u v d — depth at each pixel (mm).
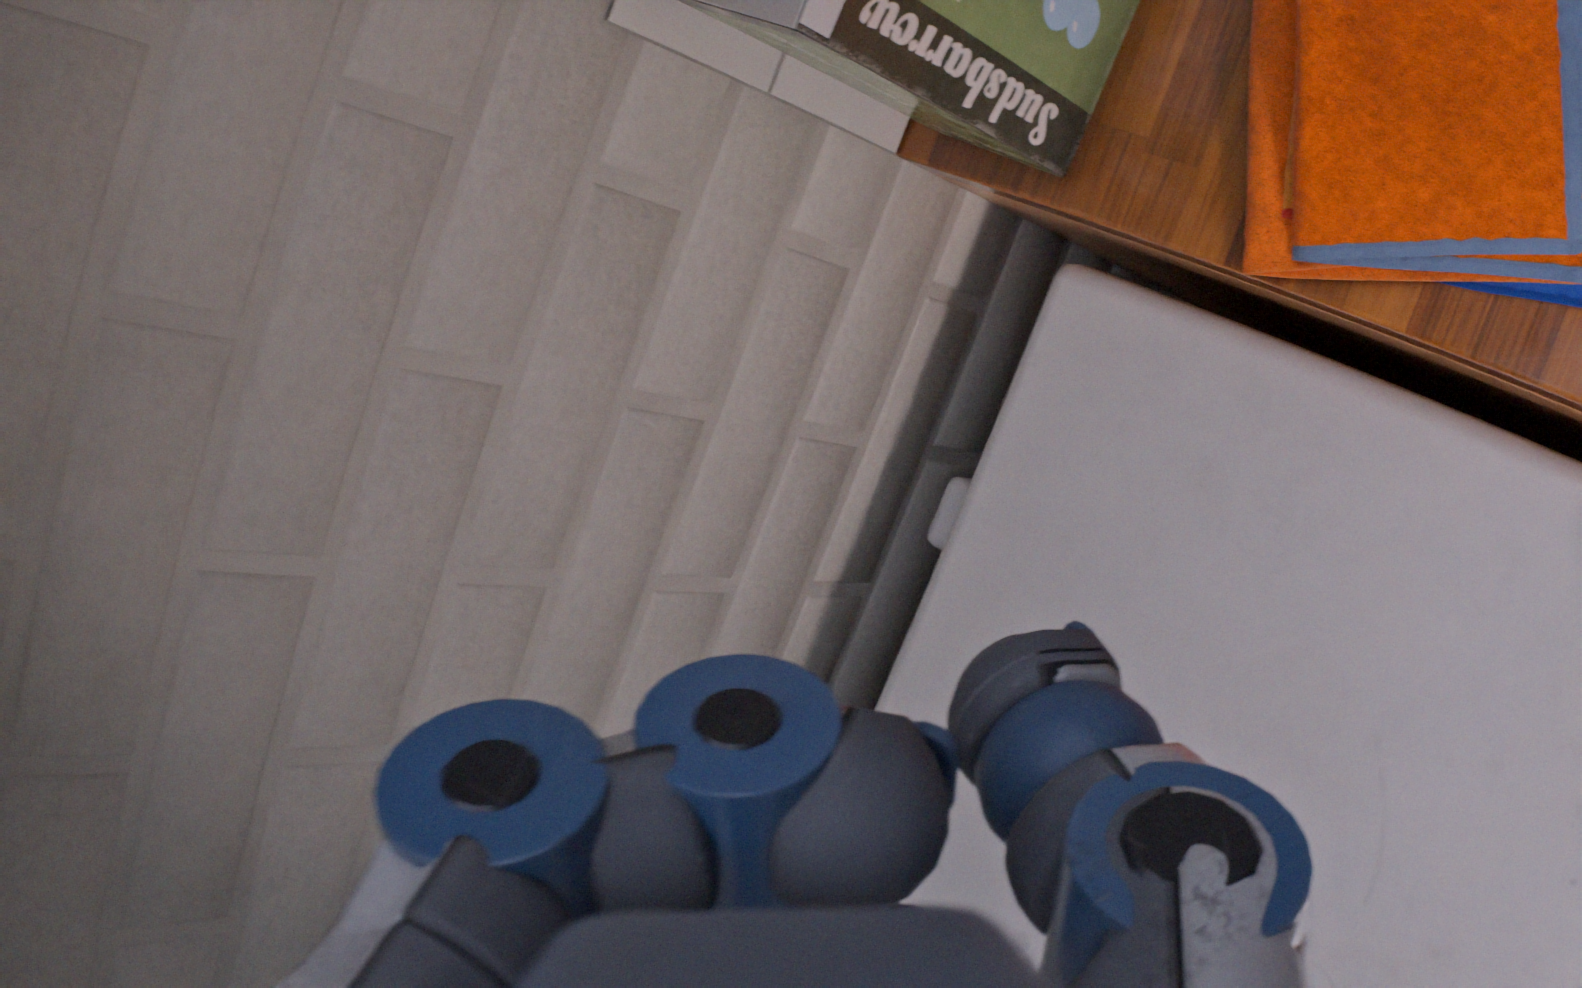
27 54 426
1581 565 550
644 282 683
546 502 696
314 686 634
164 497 537
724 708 128
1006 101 634
